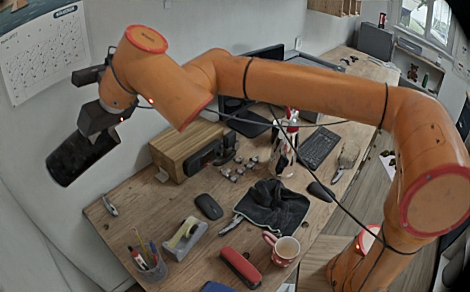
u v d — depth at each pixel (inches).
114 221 29.20
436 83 94.25
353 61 69.49
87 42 21.03
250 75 15.37
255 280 21.84
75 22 18.66
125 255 25.64
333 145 40.15
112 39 23.52
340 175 34.78
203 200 31.20
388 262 11.22
